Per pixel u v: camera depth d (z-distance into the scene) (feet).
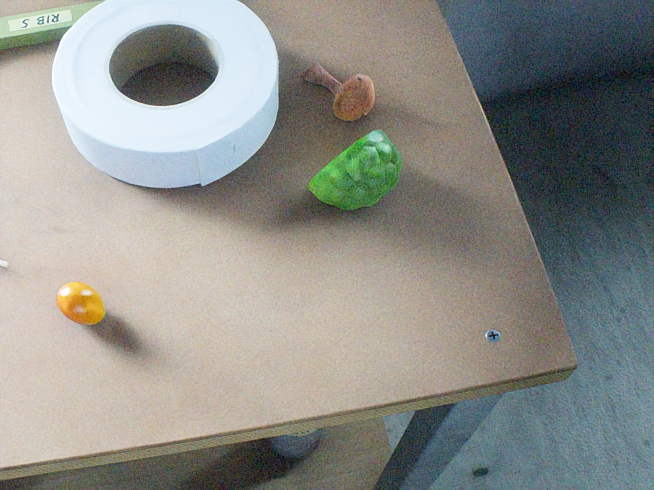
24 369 2.306
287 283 2.298
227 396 2.202
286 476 4.207
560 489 4.628
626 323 4.936
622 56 5.363
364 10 2.604
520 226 2.265
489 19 4.931
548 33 5.092
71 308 2.247
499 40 5.110
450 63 2.491
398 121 2.440
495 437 4.804
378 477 4.138
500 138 5.535
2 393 2.289
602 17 4.998
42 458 2.205
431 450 2.960
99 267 2.392
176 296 2.328
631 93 5.525
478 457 4.775
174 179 2.415
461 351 2.158
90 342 2.311
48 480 4.365
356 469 4.169
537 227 5.261
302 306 2.267
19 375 2.302
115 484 4.311
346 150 2.199
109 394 2.248
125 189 2.475
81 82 2.424
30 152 2.566
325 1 2.636
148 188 2.466
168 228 2.409
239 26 2.428
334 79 2.457
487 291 2.209
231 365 2.232
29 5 2.785
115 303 2.344
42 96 2.638
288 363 2.213
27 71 2.683
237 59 2.386
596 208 5.249
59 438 2.220
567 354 2.112
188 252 2.373
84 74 2.433
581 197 5.293
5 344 2.342
